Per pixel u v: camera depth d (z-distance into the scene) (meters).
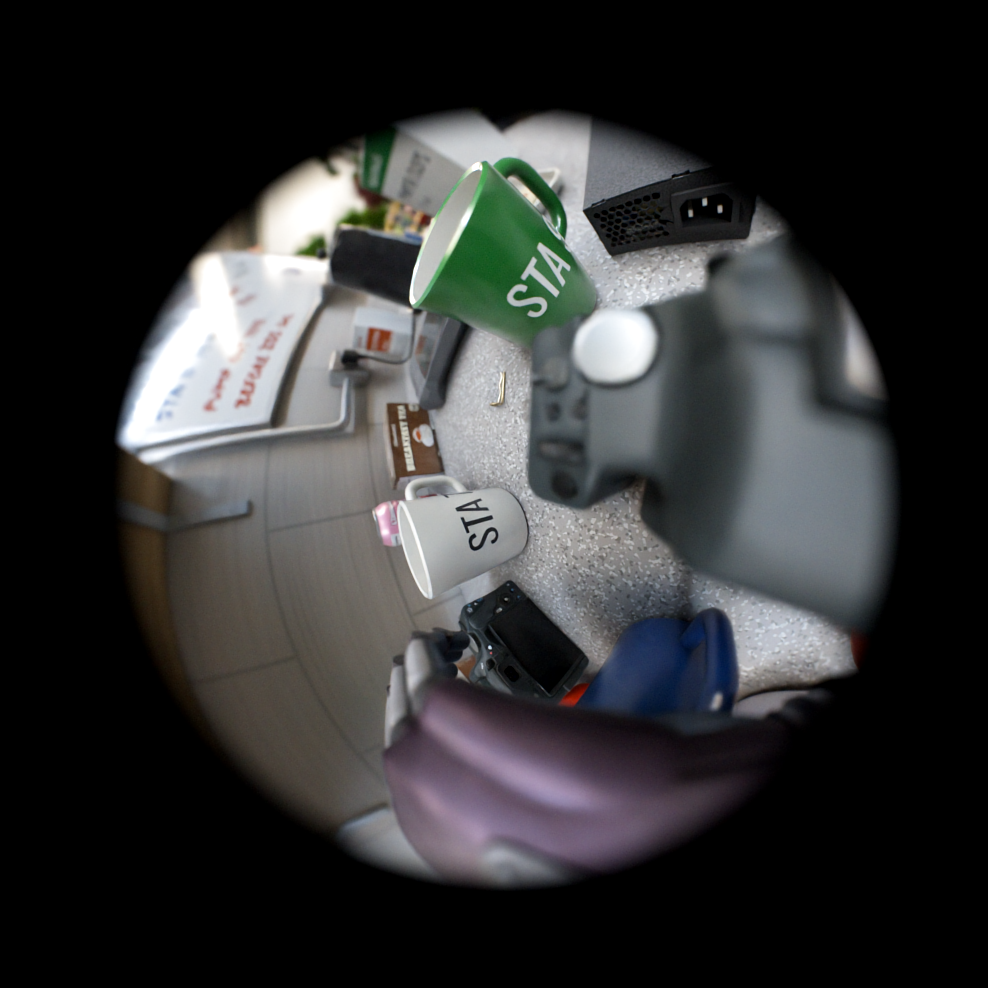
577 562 0.131
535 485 0.068
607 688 0.057
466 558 0.119
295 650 0.132
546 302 0.067
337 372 0.271
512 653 0.126
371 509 0.288
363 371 0.308
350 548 0.245
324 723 0.100
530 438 0.060
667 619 0.079
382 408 0.361
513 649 0.129
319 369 0.277
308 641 0.150
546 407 0.050
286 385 0.221
